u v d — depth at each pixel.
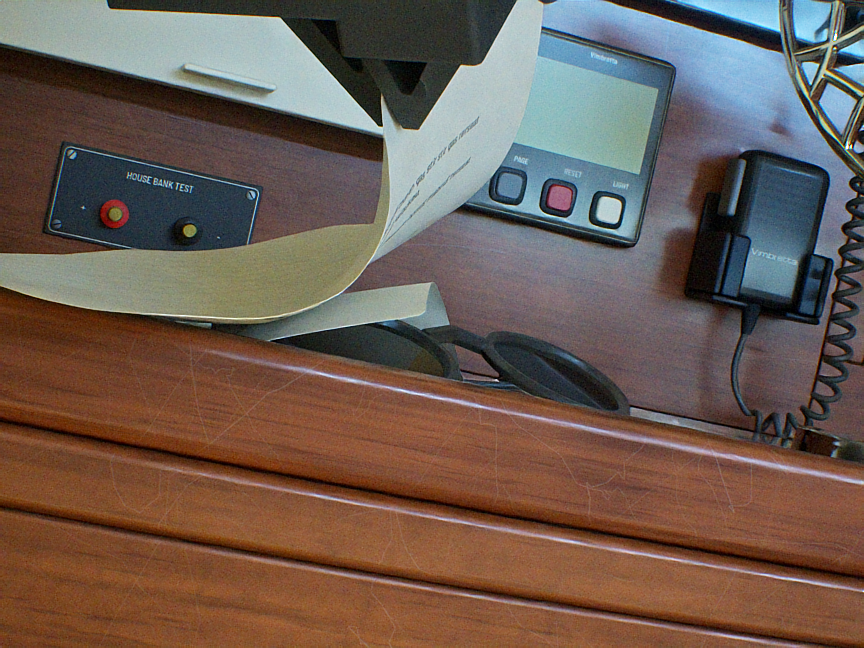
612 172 0.811
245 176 0.781
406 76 0.334
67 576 0.305
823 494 0.342
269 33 0.732
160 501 0.304
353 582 0.320
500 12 0.307
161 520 0.304
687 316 0.850
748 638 0.345
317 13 0.302
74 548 0.305
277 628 0.317
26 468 0.297
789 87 0.851
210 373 0.305
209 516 0.307
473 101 0.394
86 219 0.761
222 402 0.306
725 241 0.807
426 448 0.318
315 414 0.311
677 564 0.334
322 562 0.316
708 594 0.336
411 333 0.410
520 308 0.825
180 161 0.772
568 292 0.831
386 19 0.298
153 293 0.379
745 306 0.814
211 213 0.776
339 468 0.314
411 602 0.323
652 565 0.332
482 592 0.329
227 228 0.779
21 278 0.335
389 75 0.325
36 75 0.750
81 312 0.299
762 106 0.848
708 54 0.837
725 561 0.339
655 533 0.334
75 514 0.302
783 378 0.869
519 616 0.330
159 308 0.363
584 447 0.326
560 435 0.325
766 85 0.848
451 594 0.326
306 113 0.740
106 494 0.301
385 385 0.315
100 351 0.299
